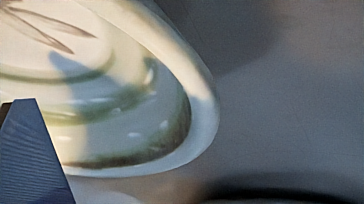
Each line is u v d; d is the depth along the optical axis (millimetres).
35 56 185
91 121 197
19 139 123
